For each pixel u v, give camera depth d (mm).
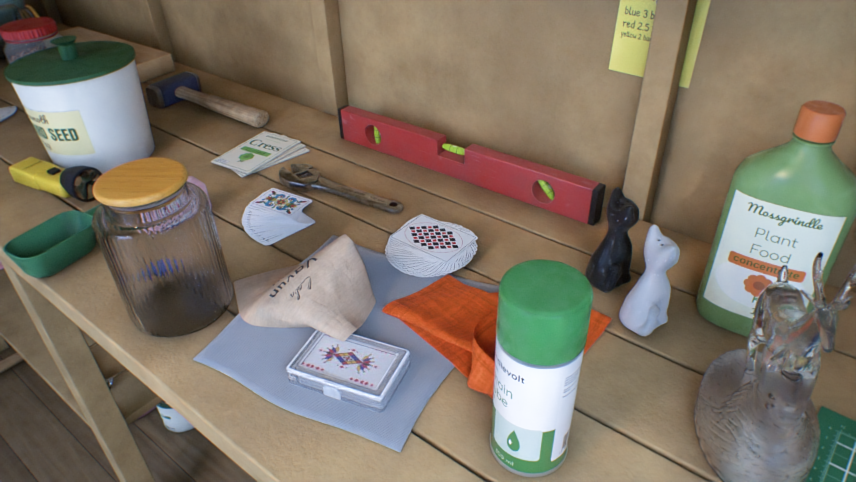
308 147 992
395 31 957
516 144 913
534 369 427
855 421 530
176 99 1152
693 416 542
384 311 656
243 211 841
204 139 1028
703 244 749
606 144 818
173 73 1293
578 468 504
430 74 954
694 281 692
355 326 613
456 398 567
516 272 434
